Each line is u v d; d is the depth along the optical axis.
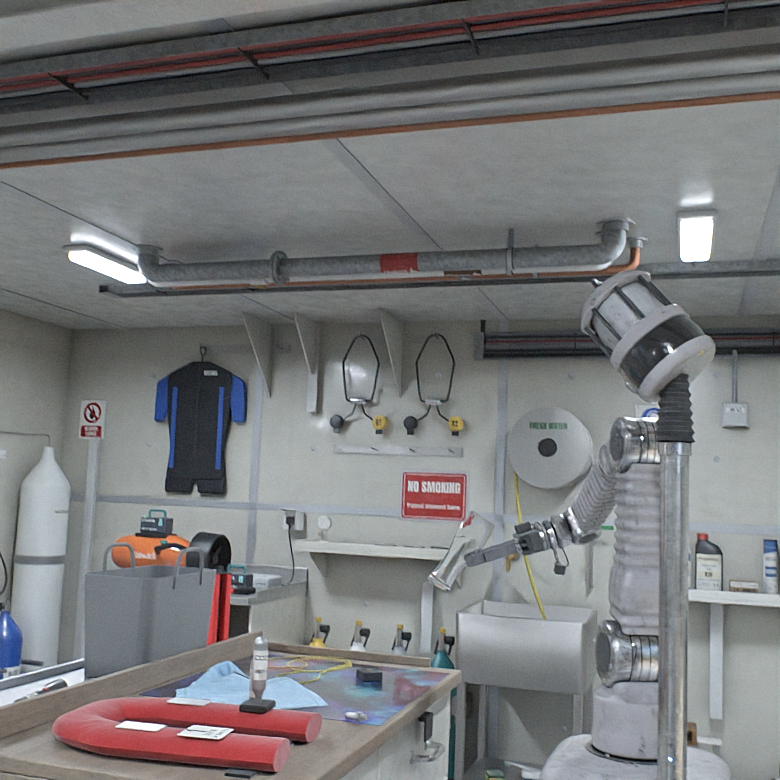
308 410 4.213
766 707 3.512
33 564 4.204
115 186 2.409
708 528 3.652
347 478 4.167
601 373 3.861
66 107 1.907
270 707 1.551
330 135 1.831
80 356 4.709
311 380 4.226
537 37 1.486
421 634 3.923
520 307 3.739
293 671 2.099
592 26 1.459
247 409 4.369
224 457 4.351
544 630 3.324
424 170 2.197
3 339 4.260
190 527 4.391
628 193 2.300
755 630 3.556
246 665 2.146
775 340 3.655
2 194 2.515
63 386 4.677
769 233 2.572
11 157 1.990
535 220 2.557
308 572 4.173
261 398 4.349
